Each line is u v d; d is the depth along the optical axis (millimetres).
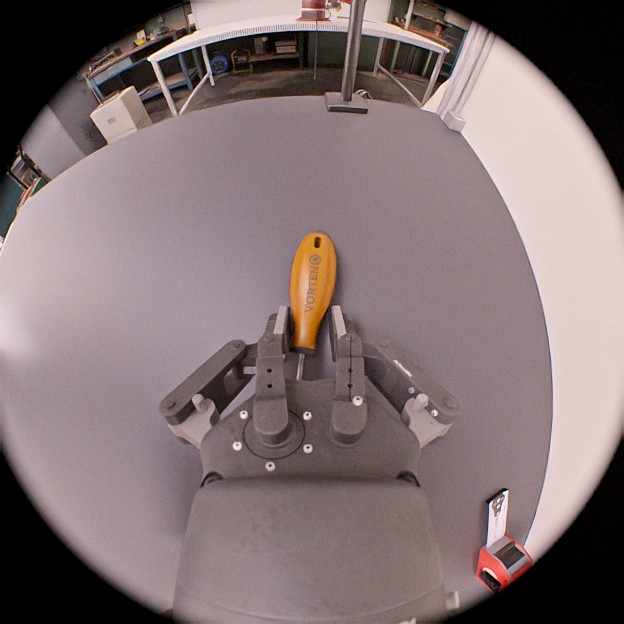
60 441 136
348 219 201
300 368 151
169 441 150
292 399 90
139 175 225
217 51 1463
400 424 78
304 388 96
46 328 170
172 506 134
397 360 108
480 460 146
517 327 178
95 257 193
